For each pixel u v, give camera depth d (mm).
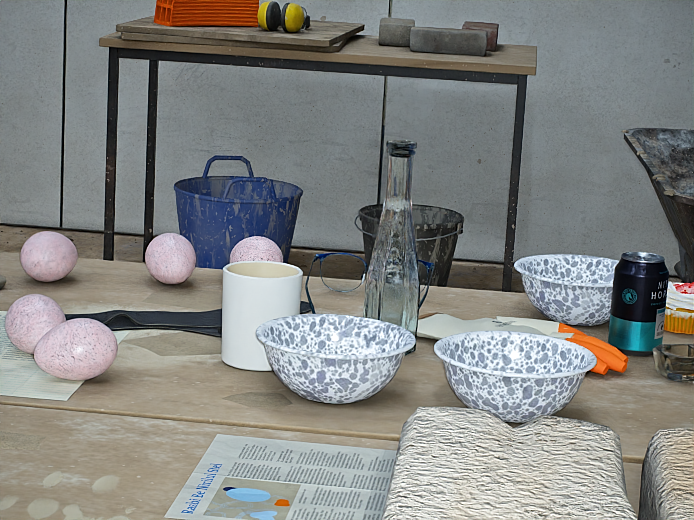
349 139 5782
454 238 5160
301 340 1741
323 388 1637
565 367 1695
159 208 5902
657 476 747
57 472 1442
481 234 5799
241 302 1746
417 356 1847
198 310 1985
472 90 5705
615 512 686
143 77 5816
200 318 1929
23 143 5907
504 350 1723
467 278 5593
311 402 1669
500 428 788
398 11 5678
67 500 1381
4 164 5930
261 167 5834
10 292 2019
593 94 5664
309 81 5757
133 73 5817
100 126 5866
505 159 5739
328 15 5706
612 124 5677
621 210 5732
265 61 4863
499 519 672
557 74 5664
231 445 1532
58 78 5848
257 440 1549
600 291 1965
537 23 5637
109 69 4917
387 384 1678
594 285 1953
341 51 4866
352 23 5341
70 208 5936
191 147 5847
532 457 750
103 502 1381
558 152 5715
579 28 5626
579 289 1963
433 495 694
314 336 1747
